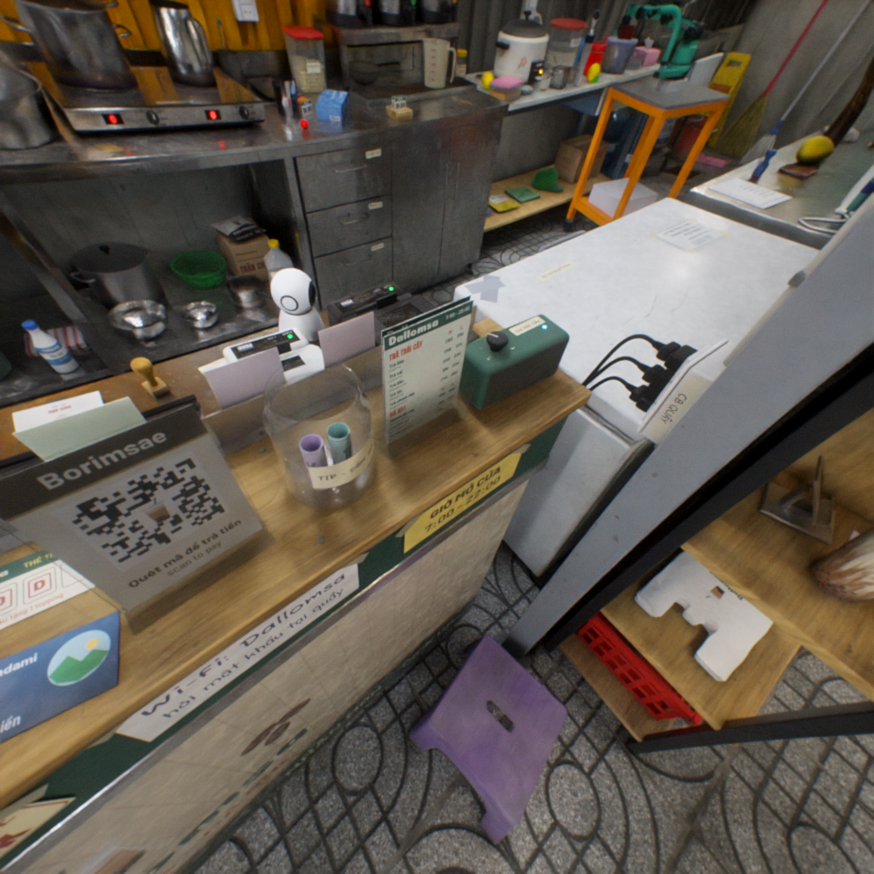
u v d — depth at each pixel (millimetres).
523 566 1513
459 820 1101
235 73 1832
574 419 953
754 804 1182
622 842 1109
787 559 724
